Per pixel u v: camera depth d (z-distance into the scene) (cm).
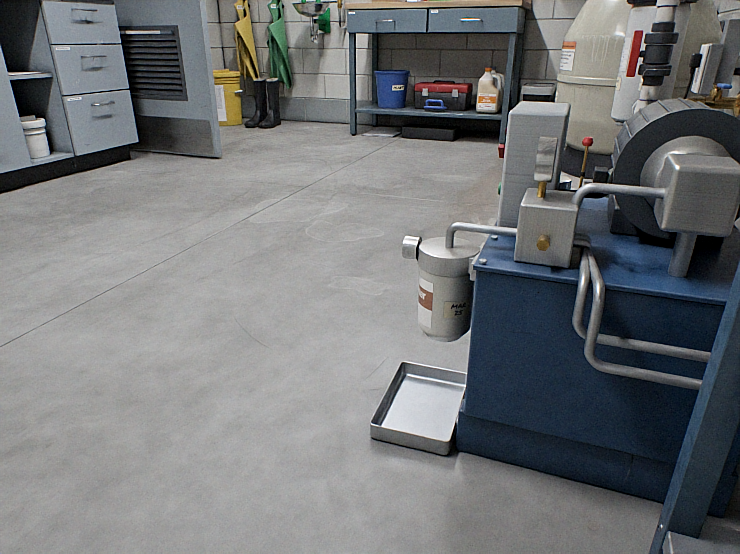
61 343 128.0
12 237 196.4
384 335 131.4
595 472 86.0
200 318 139.4
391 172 291.4
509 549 76.4
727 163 67.7
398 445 95.9
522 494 85.6
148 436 98.1
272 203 236.6
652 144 79.6
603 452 84.1
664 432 78.0
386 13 357.3
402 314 141.4
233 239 194.2
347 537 78.2
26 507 83.2
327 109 458.1
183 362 120.5
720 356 53.2
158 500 84.5
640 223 84.4
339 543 77.3
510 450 90.4
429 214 221.9
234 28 435.7
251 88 476.5
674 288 71.0
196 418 102.7
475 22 339.9
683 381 67.7
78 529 79.5
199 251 183.3
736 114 112.6
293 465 91.4
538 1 370.9
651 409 77.3
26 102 279.1
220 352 124.3
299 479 88.5
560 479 88.5
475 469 90.6
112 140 301.0
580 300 70.6
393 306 145.7
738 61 234.5
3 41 268.7
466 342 128.4
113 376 115.5
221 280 161.3
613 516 81.7
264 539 77.9
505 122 358.5
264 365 119.4
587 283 70.4
